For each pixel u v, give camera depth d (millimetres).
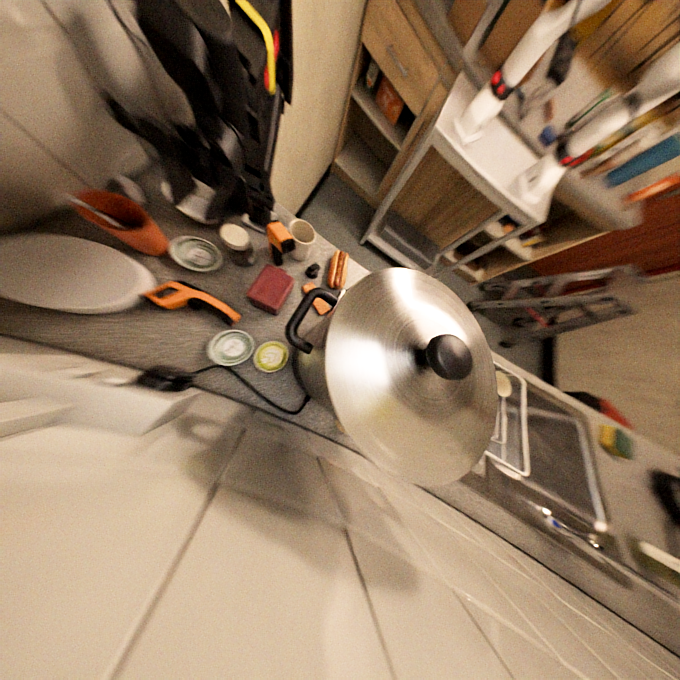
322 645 135
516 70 1018
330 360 176
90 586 118
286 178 1160
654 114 5065
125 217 450
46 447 182
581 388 2144
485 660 206
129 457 191
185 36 227
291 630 132
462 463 201
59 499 148
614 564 593
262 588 140
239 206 329
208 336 478
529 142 1354
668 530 888
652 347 2023
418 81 1330
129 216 451
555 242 1856
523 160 1314
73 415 211
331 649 137
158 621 114
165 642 110
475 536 496
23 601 111
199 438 252
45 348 392
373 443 172
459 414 201
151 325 450
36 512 140
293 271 600
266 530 173
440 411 192
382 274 224
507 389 661
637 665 456
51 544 128
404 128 1656
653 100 1041
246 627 124
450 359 172
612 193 1542
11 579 116
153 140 266
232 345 483
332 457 406
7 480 153
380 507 319
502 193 1201
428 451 186
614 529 813
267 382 500
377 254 1960
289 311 565
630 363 2044
